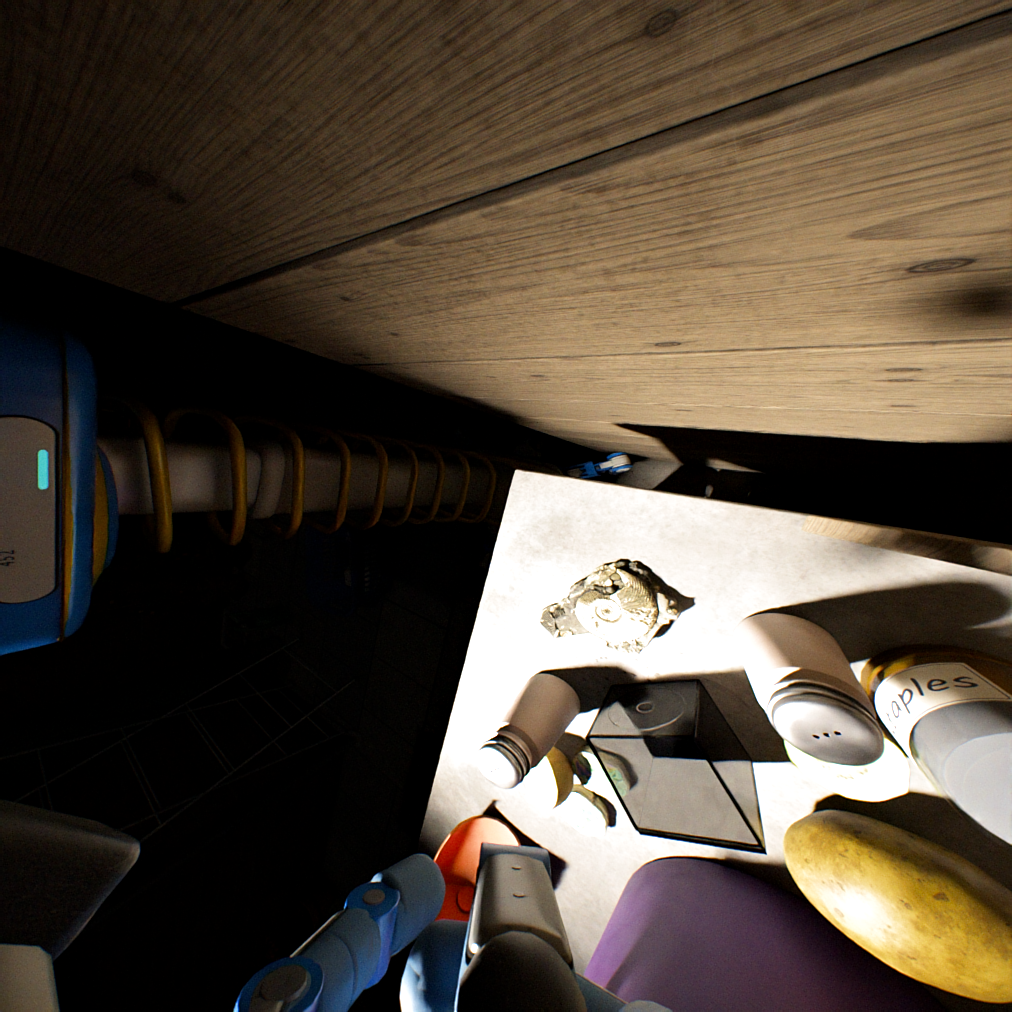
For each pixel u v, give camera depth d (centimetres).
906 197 7.1
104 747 163.7
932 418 21.9
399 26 5.4
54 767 151.1
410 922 10.3
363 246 11.9
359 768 198.3
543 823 35.0
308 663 224.2
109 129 8.3
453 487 90.8
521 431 133.0
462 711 40.2
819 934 21.8
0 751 142.0
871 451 36.8
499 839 37.6
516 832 36.8
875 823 20.2
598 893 32.1
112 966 132.1
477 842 38.6
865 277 9.7
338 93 6.6
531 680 33.0
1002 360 13.2
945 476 47.9
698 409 28.8
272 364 233.4
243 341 240.0
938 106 5.5
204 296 19.3
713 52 5.2
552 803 28.9
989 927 15.9
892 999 19.3
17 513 20.4
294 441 50.1
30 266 164.3
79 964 122.2
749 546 24.9
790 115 5.9
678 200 8.0
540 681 32.2
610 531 30.2
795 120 6.0
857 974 20.0
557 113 6.4
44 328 19.9
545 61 5.6
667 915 23.6
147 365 200.6
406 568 170.6
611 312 13.9
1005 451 28.0
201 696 194.2
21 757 144.2
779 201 7.6
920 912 16.6
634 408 32.1
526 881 7.0
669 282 11.3
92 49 6.5
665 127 6.4
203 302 19.8
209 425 237.1
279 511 56.9
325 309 18.1
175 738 190.0
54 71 7.0
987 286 9.3
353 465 64.0
